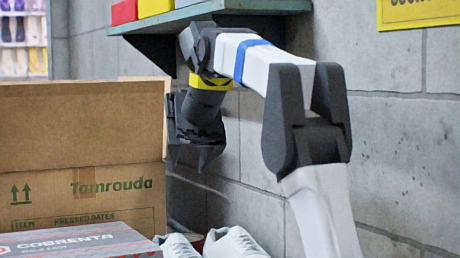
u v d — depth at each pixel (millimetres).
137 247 1206
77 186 1414
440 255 918
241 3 1132
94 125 1401
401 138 983
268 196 1387
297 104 768
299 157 755
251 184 1458
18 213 1369
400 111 982
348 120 794
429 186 932
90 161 1417
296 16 1244
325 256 734
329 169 768
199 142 1092
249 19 1247
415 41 943
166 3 1408
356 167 1093
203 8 1203
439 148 910
